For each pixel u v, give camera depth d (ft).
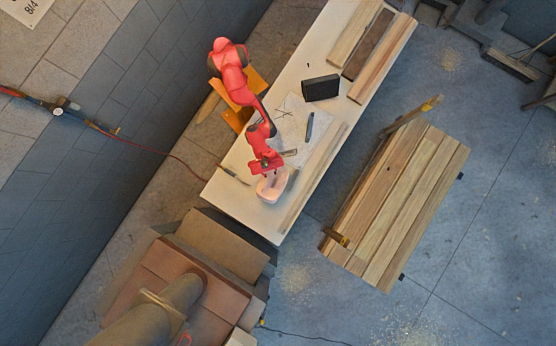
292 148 5.191
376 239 6.295
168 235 4.683
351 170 8.012
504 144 8.079
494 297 7.681
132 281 4.257
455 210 7.903
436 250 7.801
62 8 3.339
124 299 4.233
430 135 6.592
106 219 7.047
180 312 2.823
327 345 7.568
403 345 7.564
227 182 5.147
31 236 5.032
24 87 3.464
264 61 8.318
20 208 4.460
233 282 4.446
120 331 2.176
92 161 5.350
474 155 8.049
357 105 5.281
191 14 5.496
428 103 4.948
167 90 6.232
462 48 8.351
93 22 3.785
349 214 6.420
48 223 5.236
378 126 8.131
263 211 5.097
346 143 8.085
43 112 3.879
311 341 7.578
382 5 5.468
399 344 7.569
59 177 4.828
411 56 8.329
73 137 4.604
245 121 8.107
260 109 3.895
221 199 5.118
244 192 5.129
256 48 8.356
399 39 5.309
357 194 6.592
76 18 3.553
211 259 4.825
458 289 7.702
